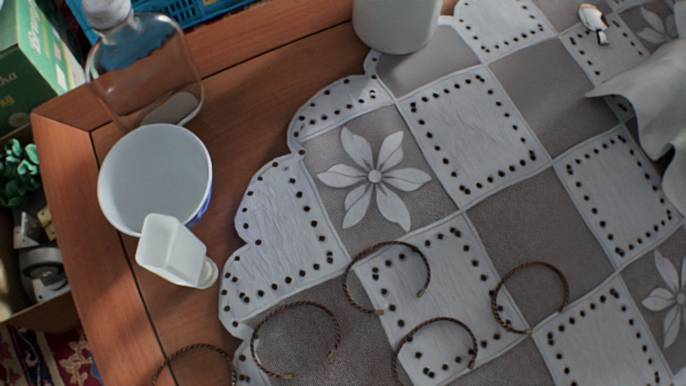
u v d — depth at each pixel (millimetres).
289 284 356
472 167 392
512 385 335
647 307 354
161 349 338
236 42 433
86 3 257
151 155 355
